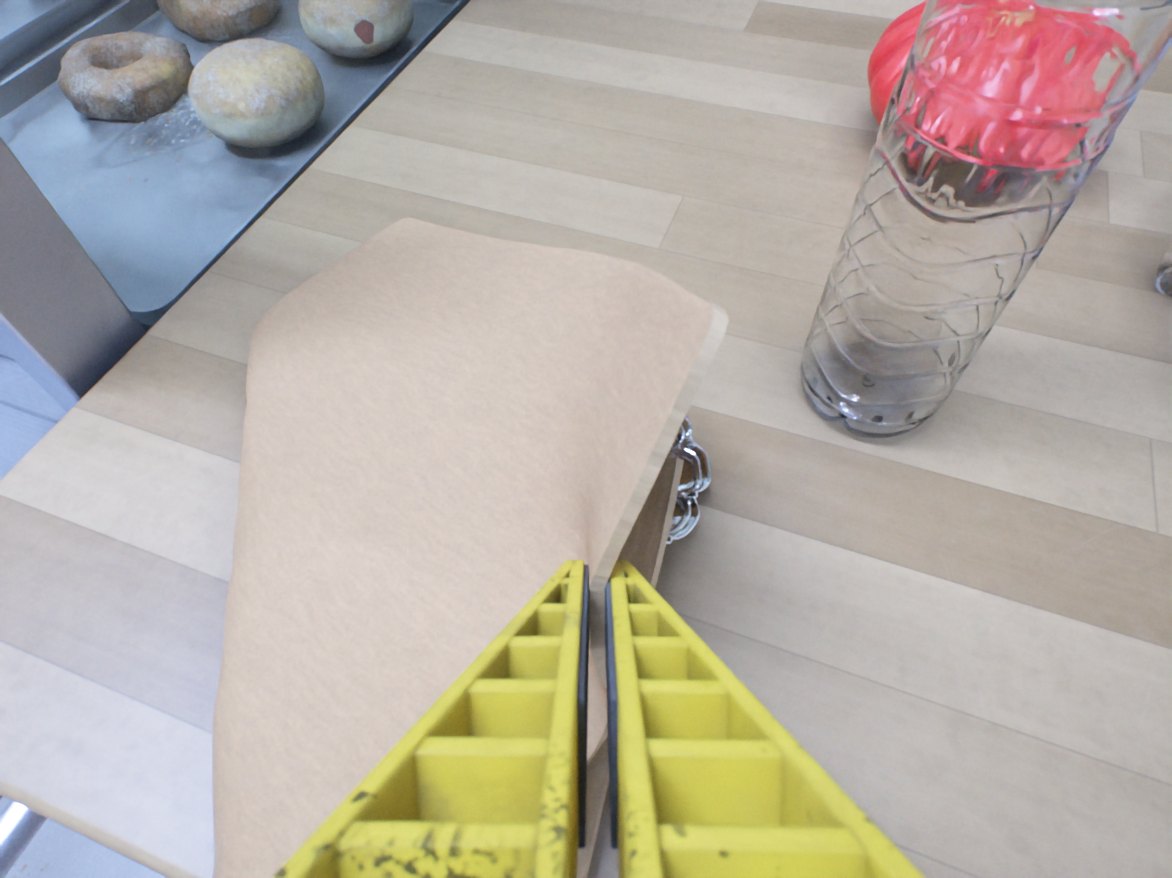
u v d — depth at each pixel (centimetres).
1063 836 19.5
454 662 17.6
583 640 11.6
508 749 8.2
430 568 18.9
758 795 8.2
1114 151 36.7
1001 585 23.6
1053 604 23.2
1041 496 25.4
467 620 18.1
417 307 24.3
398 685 17.4
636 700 9.3
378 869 6.7
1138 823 19.6
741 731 9.2
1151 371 28.5
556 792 7.4
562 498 17.8
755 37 44.2
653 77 41.9
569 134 38.9
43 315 27.5
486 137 38.9
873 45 43.3
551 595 13.7
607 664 12.2
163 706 22.0
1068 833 19.5
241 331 31.0
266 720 17.6
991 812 19.8
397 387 22.1
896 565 24.0
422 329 23.4
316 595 19.1
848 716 21.3
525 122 39.6
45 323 27.7
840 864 6.6
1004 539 24.5
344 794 16.1
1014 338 29.7
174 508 26.0
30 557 25.0
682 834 6.8
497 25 45.9
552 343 19.7
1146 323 30.0
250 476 22.9
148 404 28.8
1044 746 20.7
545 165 37.3
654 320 15.4
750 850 6.6
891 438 27.0
